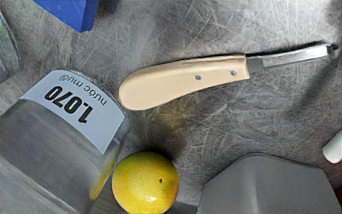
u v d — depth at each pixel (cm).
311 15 13.5
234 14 14.1
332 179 20.5
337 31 13.6
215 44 15.0
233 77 13.9
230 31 14.5
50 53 17.7
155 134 19.5
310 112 16.4
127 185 14.7
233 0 13.7
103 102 15.9
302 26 13.8
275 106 16.4
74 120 12.7
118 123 16.2
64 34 16.5
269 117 17.0
